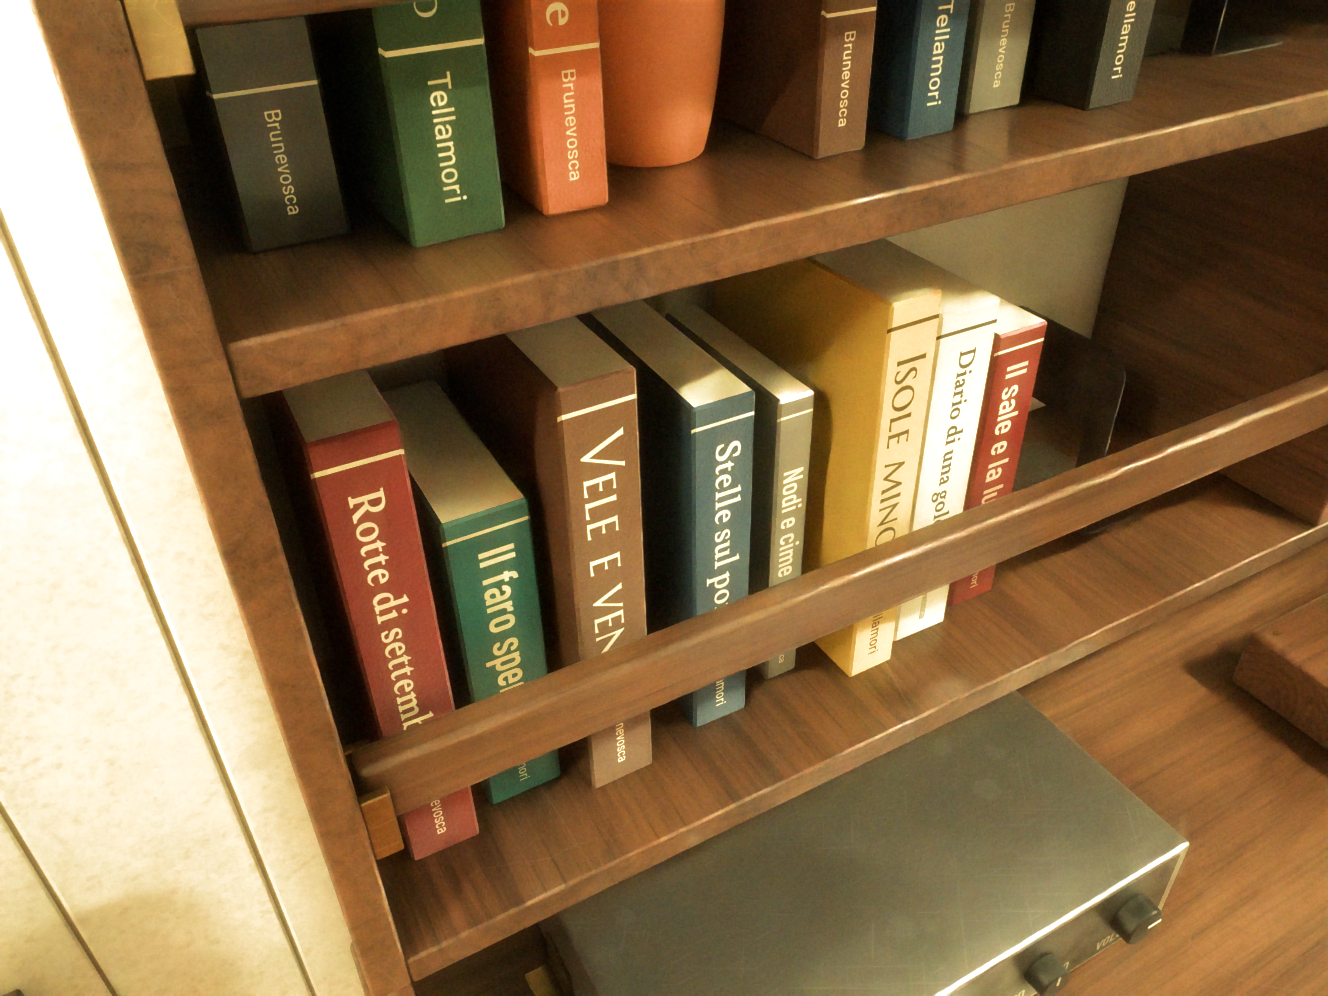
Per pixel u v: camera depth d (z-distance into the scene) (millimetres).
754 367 512
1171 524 700
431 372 552
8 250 442
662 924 670
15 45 408
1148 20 440
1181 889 787
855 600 501
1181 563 667
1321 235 633
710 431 458
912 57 402
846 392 508
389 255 337
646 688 459
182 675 589
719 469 472
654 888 691
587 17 331
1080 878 690
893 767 768
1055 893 681
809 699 579
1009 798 743
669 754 550
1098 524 700
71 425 491
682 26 367
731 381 466
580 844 506
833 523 555
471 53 318
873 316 471
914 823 728
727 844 718
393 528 396
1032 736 789
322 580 490
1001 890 684
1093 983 729
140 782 612
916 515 561
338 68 354
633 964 648
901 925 665
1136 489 576
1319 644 890
